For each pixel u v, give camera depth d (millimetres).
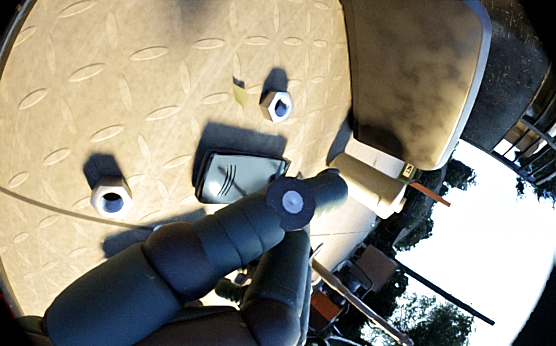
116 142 110
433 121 181
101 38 72
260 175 201
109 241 133
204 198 166
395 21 135
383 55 176
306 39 174
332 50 206
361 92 241
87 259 120
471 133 1288
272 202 51
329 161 336
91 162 102
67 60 63
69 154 87
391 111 224
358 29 174
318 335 1267
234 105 162
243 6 119
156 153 136
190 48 114
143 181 137
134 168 128
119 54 86
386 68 185
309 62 193
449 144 180
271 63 164
